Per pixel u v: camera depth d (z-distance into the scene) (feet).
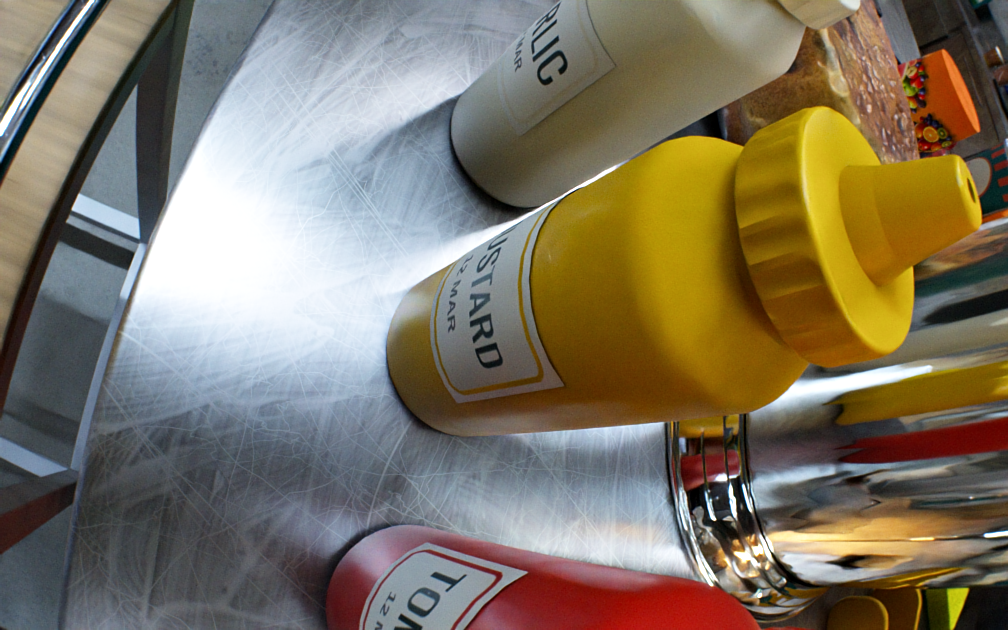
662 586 0.315
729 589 0.859
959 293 0.593
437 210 0.749
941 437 0.567
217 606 0.519
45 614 2.332
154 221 2.467
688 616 0.290
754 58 0.468
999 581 0.541
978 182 1.571
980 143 5.033
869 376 0.674
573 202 0.428
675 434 0.862
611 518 0.794
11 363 0.895
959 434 0.546
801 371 0.371
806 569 0.796
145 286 0.549
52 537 2.499
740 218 0.307
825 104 0.828
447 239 0.748
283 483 0.588
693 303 0.332
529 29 0.637
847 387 0.699
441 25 0.809
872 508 0.653
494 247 0.509
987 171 1.534
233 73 0.639
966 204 0.239
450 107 0.789
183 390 0.552
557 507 0.754
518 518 0.723
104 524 0.476
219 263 0.597
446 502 0.679
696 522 0.844
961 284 0.596
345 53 0.721
